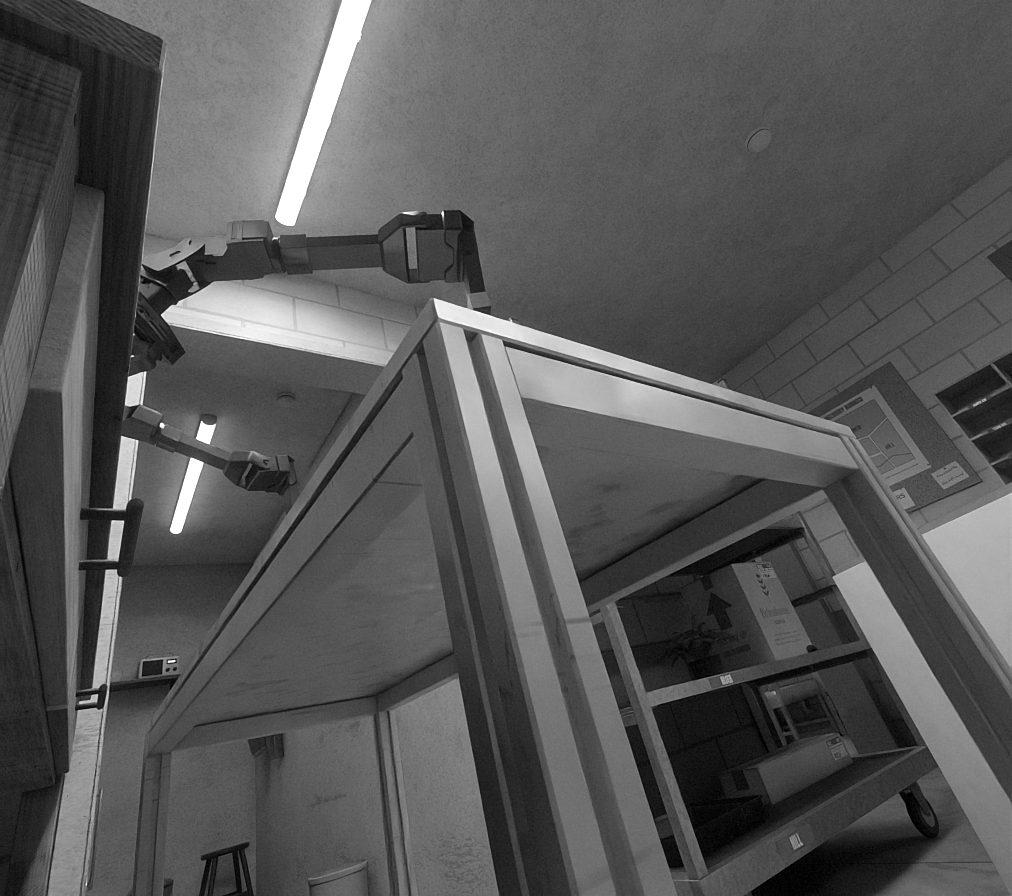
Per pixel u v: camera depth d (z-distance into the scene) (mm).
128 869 3485
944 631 433
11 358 182
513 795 178
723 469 409
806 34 2022
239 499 3925
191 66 1661
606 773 175
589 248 2669
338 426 3354
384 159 2049
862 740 2980
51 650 482
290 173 1969
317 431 3438
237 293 2153
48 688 576
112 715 3851
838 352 3398
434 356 252
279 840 3444
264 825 3756
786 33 2002
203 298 2051
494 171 2198
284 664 772
